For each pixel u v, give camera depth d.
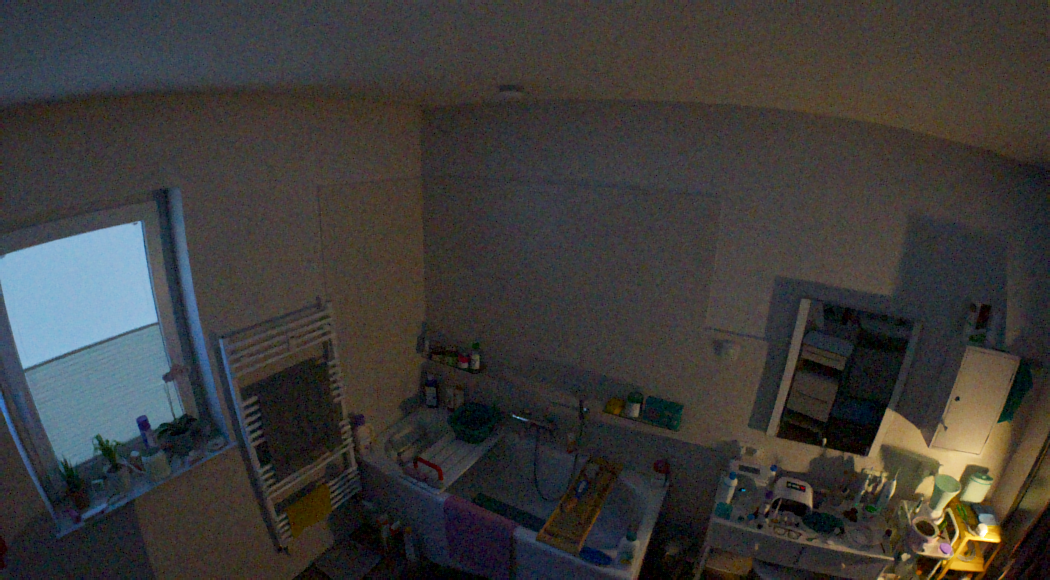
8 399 0.918
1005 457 1.226
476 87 1.727
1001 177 1.076
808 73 0.933
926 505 1.409
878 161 1.390
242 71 1.103
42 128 0.826
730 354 1.903
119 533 1.200
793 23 0.624
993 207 1.132
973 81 0.542
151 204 1.402
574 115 2.013
